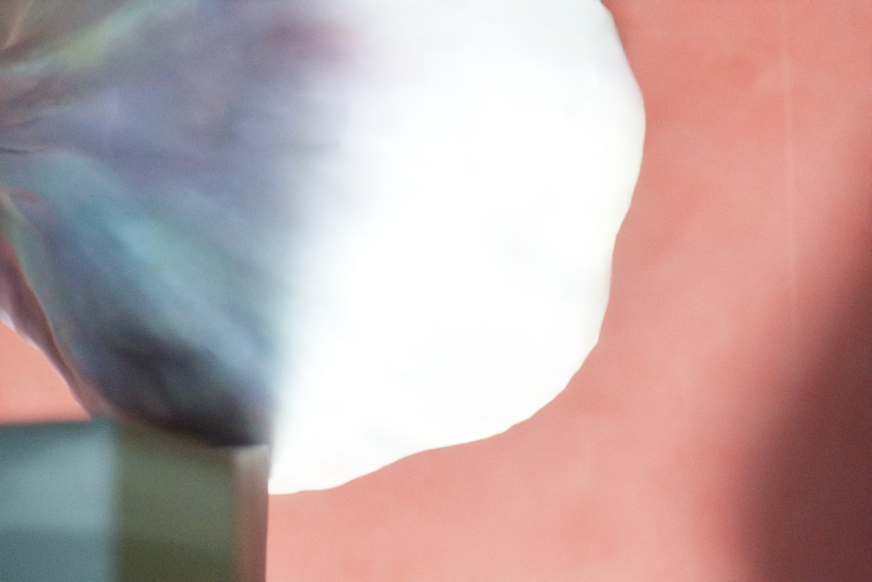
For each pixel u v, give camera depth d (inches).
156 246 3.79
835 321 4.56
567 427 4.92
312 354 3.85
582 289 4.10
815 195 4.61
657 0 4.89
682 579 4.71
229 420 3.98
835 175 4.59
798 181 4.64
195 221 3.75
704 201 4.77
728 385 4.69
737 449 4.66
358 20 3.65
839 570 4.49
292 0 3.67
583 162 3.90
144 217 3.76
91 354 4.00
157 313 3.83
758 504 4.62
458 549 5.06
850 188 4.57
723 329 4.71
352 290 3.77
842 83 4.60
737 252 4.71
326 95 3.63
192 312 3.83
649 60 4.89
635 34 4.92
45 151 3.64
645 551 4.77
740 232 4.71
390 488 5.19
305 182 3.69
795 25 4.68
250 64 3.66
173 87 3.71
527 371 4.07
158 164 3.71
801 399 4.58
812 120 4.63
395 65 3.64
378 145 3.65
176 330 3.84
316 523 5.31
